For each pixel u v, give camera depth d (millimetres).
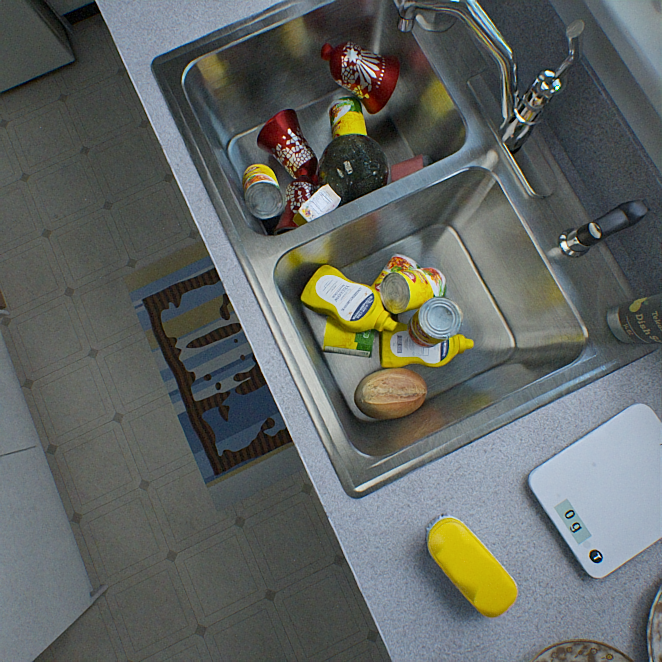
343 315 634
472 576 451
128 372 1459
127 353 1469
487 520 506
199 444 1412
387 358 674
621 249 551
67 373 1463
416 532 506
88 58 1643
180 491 1397
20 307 1502
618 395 524
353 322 627
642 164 469
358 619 1327
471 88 575
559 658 469
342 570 1349
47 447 1427
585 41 474
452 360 723
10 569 1057
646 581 492
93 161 1578
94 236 1535
